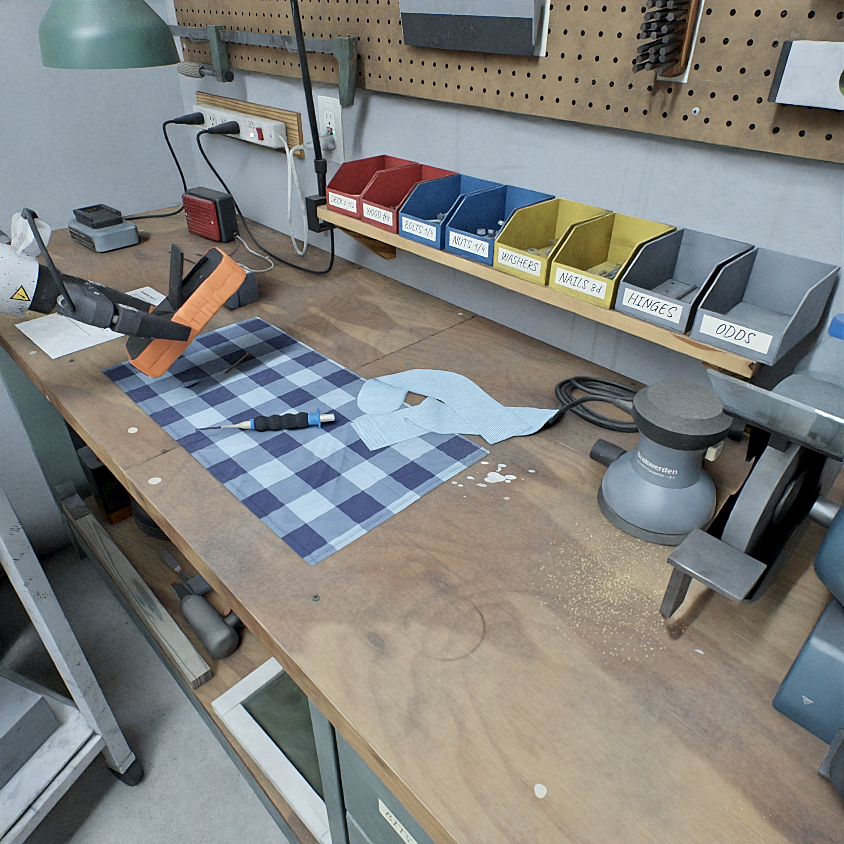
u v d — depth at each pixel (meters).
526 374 0.944
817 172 0.669
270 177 1.431
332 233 1.198
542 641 0.557
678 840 0.427
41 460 1.623
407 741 0.482
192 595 1.410
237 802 1.286
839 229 0.674
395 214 0.949
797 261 0.699
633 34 0.723
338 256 1.353
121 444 0.792
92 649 1.580
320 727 0.671
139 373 0.934
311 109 1.007
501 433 0.811
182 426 0.822
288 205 1.322
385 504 0.702
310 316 1.105
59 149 1.442
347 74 1.030
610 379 0.934
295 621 0.573
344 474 0.745
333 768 0.698
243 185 1.530
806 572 0.626
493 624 0.572
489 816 0.439
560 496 0.717
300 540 0.655
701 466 0.650
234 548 0.647
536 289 0.807
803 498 0.589
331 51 1.044
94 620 1.652
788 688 0.494
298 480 0.735
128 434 0.810
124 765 1.264
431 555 0.641
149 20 0.696
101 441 0.797
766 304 0.740
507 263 0.829
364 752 0.495
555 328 1.006
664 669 0.535
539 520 0.684
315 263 1.317
